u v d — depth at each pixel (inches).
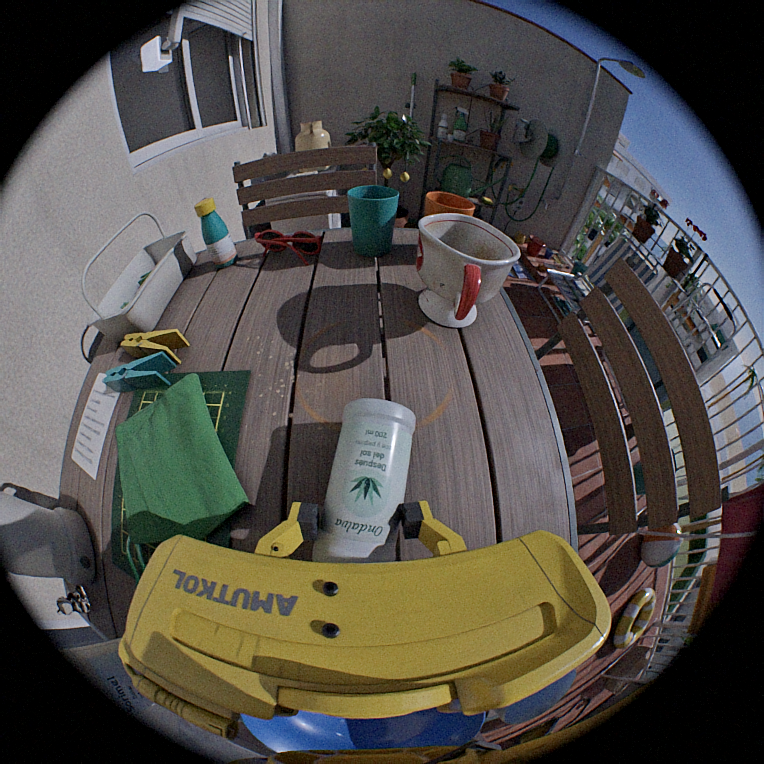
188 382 7.45
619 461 9.24
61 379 6.51
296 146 32.38
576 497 29.46
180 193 16.06
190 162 15.31
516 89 21.88
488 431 7.55
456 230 8.56
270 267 11.92
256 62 13.66
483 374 8.66
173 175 13.71
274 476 6.73
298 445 7.26
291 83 25.13
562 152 28.52
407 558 5.59
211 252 10.97
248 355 8.94
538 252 59.65
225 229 10.53
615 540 23.08
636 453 31.76
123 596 3.00
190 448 6.37
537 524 5.80
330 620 2.06
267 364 8.74
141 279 10.43
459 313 6.65
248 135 24.84
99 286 9.43
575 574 1.98
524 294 54.80
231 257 11.94
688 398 4.73
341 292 10.72
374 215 9.80
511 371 8.75
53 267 4.33
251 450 7.10
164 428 6.75
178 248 10.54
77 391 8.06
